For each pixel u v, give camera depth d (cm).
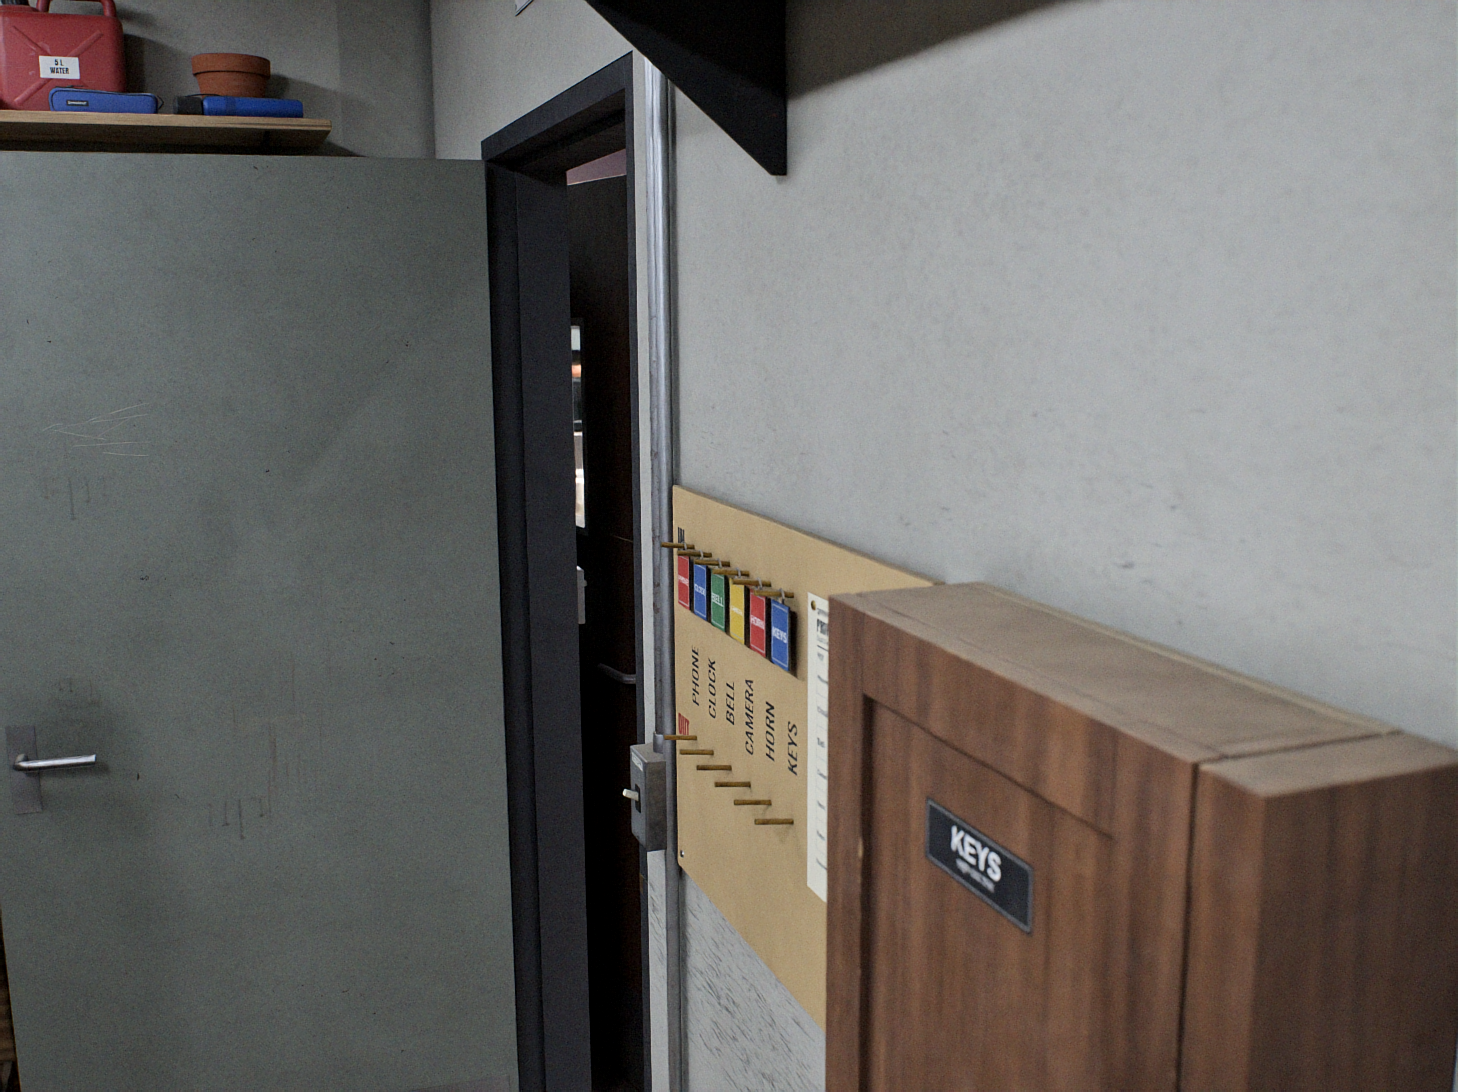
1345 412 66.2
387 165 247.4
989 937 78.8
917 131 103.7
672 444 161.6
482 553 263.8
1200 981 60.2
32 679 242.3
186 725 251.7
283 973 264.4
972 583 98.2
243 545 250.0
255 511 249.7
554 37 203.8
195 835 255.3
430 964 273.4
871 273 112.4
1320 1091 59.4
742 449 142.4
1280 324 69.9
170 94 290.7
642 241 169.8
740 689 143.8
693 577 155.8
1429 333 61.3
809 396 125.6
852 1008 95.5
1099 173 83.1
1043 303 89.6
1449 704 61.6
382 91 305.3
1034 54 88.6
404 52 305.6
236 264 242.2
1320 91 66.3
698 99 122.9
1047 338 89.5
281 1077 267.5
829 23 116.6
